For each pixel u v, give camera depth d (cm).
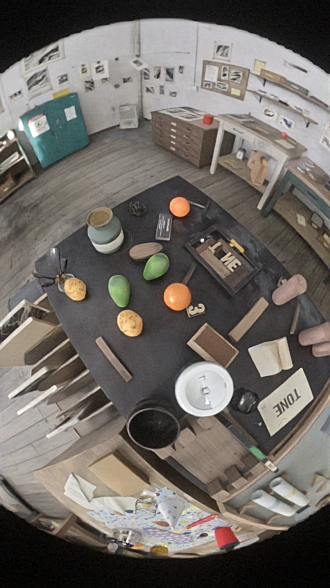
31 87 100.3
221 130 150.9
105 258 64.3
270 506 23.0
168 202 73.8
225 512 25.5
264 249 66.2
